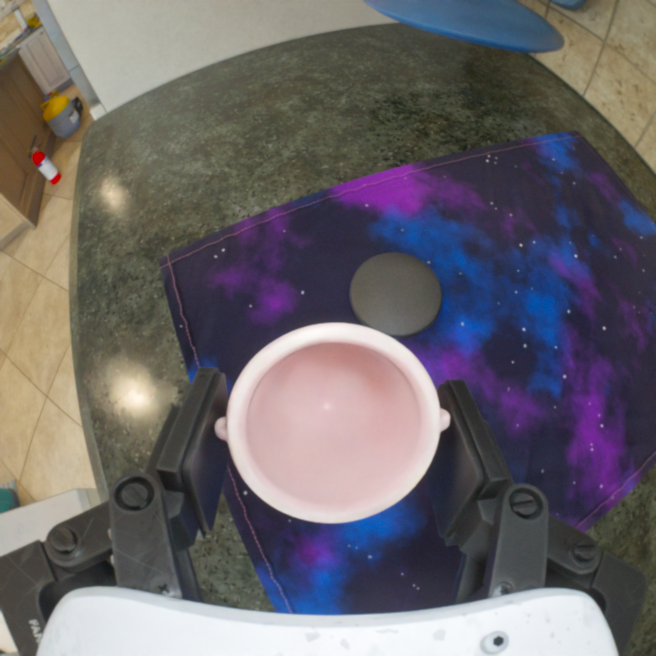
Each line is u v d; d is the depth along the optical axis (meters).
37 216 1.576
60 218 1.549
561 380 0.204
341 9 0.358
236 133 0.309
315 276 0.243
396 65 0.342
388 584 0.171
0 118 1.172
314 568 0.177
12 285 1.428
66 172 1.706
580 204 0.254
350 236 0.253
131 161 0.313
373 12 0.373
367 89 0.322
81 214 0.293
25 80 1.405
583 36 0.249
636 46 0.184
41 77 2.008
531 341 0.216
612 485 0.173
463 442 0.082
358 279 0.229
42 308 1.345
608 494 0.172
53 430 1.132
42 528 0.246
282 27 0.362
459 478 0.081
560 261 0.235
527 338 0.217
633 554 0.150
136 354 0.234
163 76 0.361
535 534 0.057
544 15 0.280
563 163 0.273
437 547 0.176
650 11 0.125
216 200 0.277
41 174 1.666
